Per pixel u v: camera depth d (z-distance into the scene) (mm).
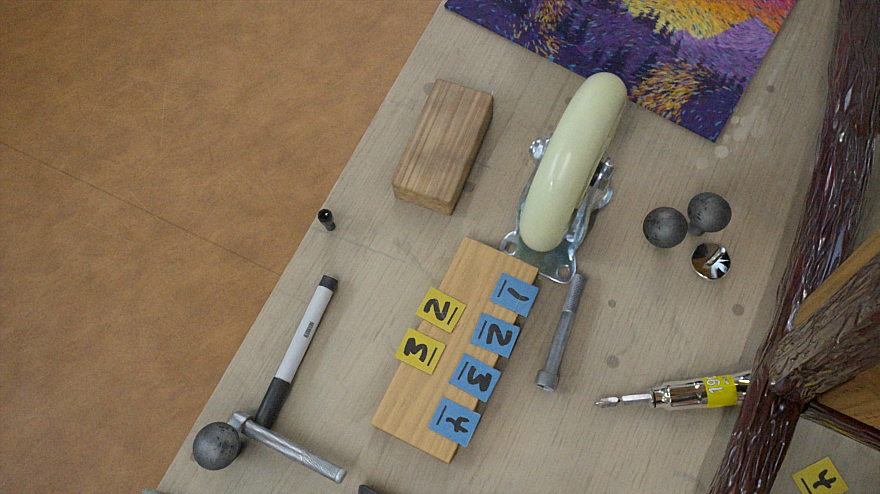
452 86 591
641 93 614
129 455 1064
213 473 523
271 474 522
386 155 605
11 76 1287
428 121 581
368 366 546
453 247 576
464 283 547
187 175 1214
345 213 588
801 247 475
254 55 1290
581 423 528
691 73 619
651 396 518
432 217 585
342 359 548
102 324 1132
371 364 547
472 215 585
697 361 541
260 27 1309
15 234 1186
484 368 525
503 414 532
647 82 617
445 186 561
